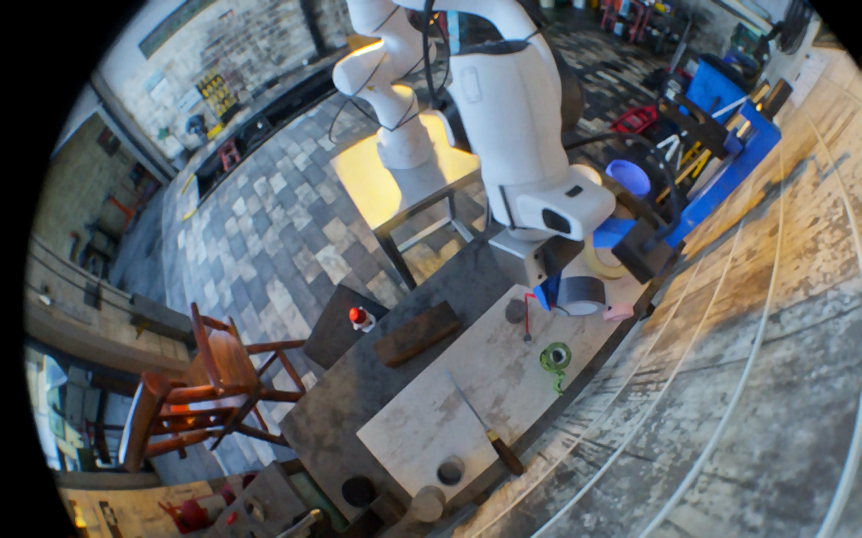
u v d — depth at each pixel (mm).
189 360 1288
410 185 742
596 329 597
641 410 326
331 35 2599
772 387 132
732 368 204
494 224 673
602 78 2310
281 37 2023
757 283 240
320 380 570
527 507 353
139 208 2158
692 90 1620
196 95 1643
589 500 253
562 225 231
